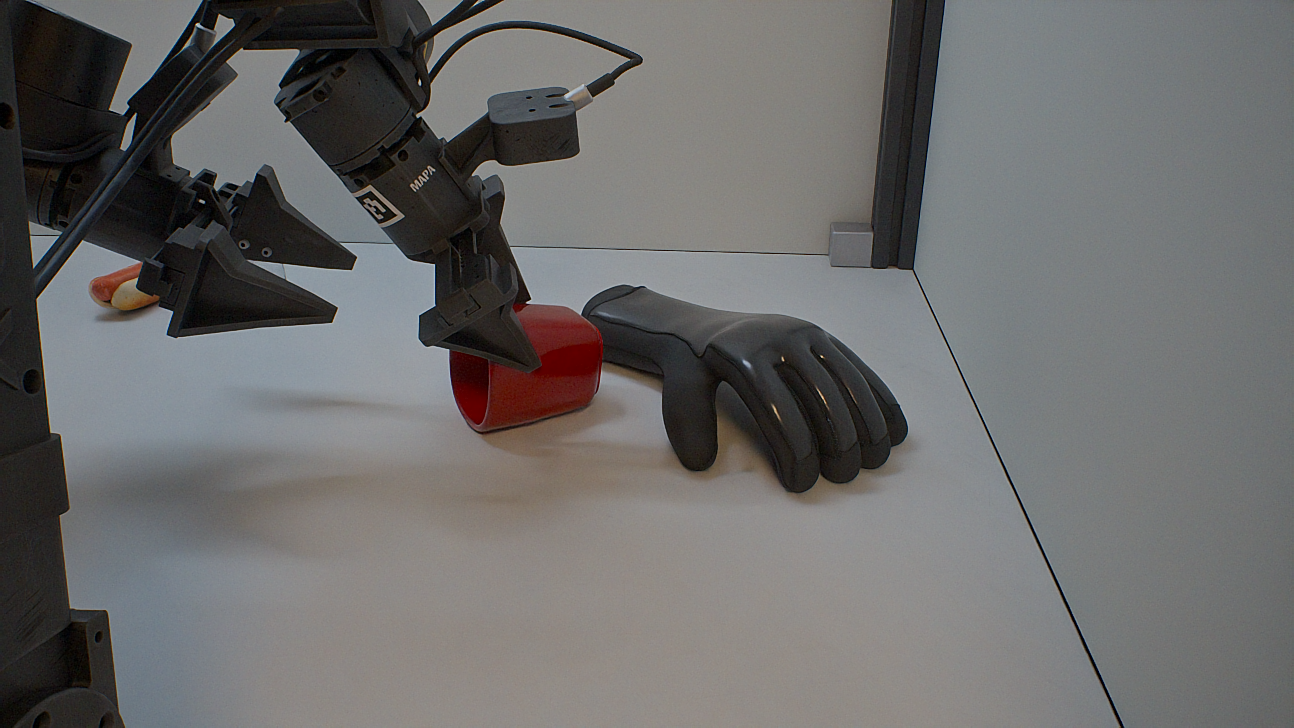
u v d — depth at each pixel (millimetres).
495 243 575
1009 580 431
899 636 397
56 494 205
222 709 362
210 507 497
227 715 359
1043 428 459
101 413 602
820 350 527
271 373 657
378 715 359
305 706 364
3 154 190
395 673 380
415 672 381
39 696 199
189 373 659
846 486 509
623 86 850
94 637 218
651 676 377
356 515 489
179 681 377
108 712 220
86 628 215
